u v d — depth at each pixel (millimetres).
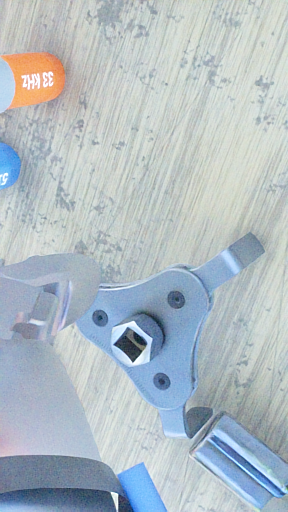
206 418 451
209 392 459
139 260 461
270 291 428
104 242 468
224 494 470
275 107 405
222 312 444
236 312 440
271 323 432
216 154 425
